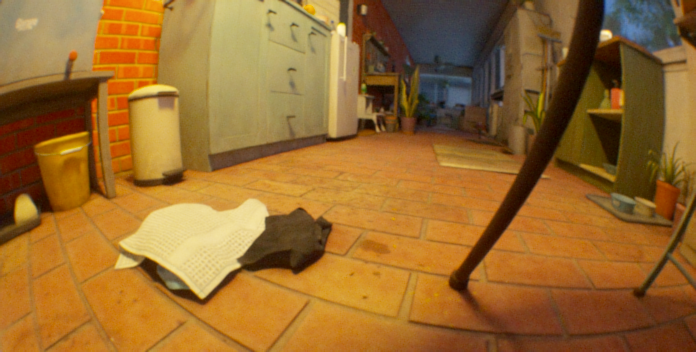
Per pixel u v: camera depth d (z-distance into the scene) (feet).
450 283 0.995
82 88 1.505
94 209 1.493
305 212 1.589
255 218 1.510
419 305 0.899
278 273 1.083
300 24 4.013
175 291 0.846
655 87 1.523
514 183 0.575
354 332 0.770
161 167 2.271
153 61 2.768
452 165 3.695
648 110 1.738
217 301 0.845
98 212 1.450
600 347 0.469
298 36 4.049
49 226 1.010
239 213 1.582
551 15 5.663
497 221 0.669
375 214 1.811
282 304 0.883
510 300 0.868
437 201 2.123
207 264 0.928
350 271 1.131
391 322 0.816
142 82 2.697
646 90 1.664
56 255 0.757
